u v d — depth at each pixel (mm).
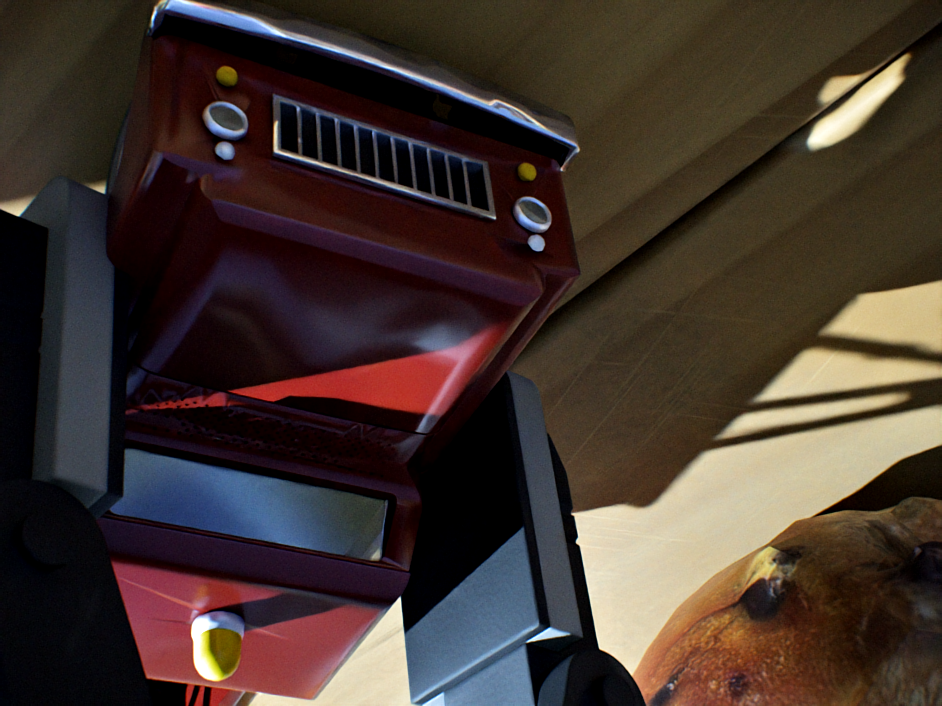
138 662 123
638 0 164
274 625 165
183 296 144
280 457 163
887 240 197
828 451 232
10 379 136
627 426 223
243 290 143
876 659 200
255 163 140
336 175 144
